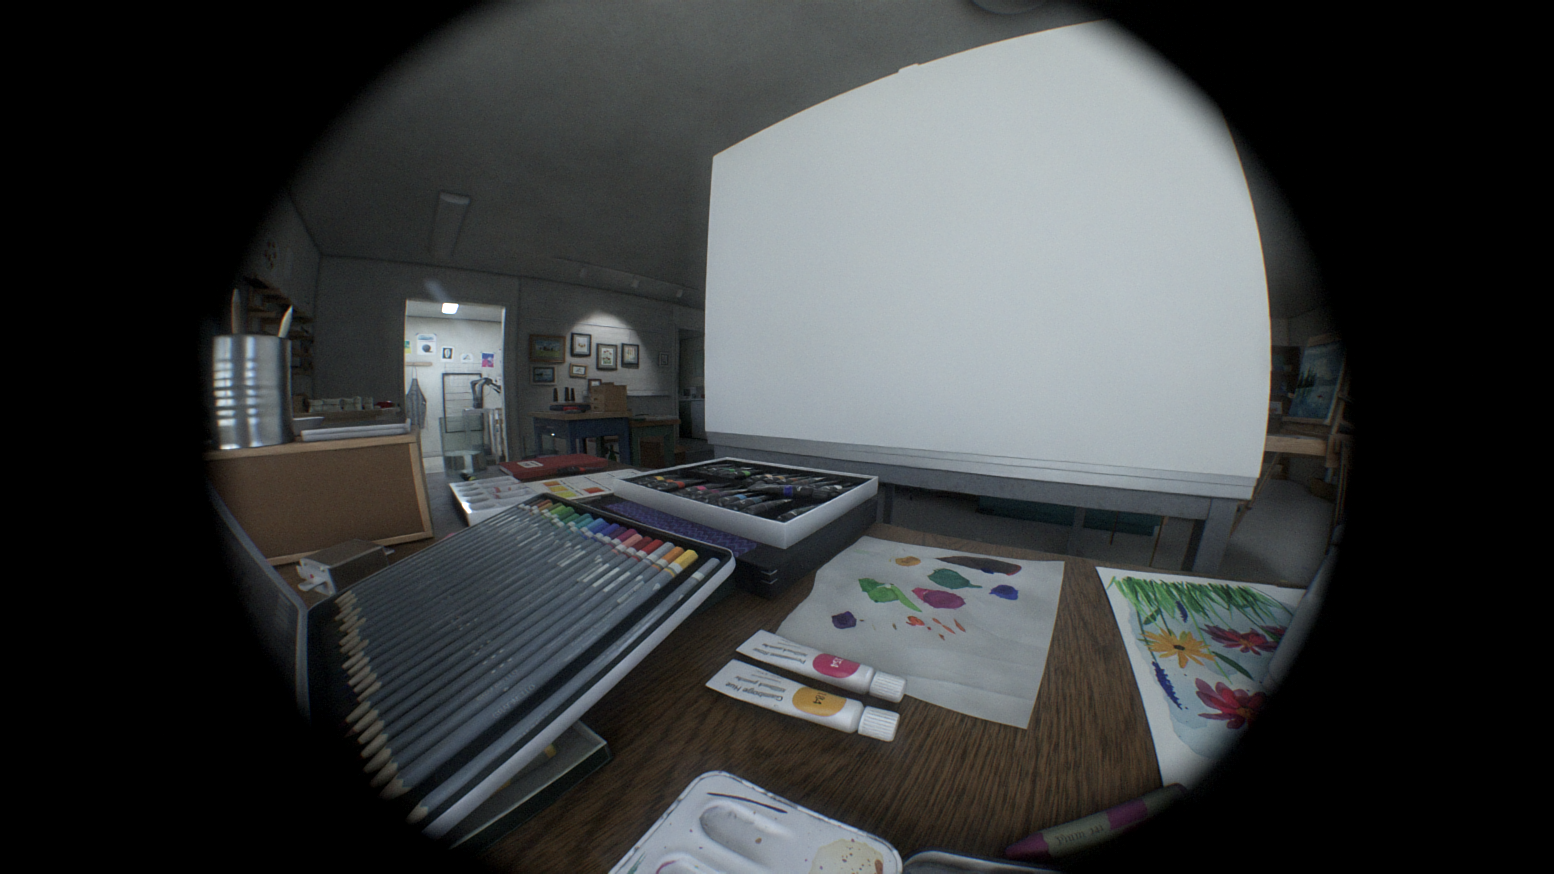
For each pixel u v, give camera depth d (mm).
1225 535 262
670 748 106
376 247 1868
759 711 130
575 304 3652
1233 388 245
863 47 848
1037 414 388
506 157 1329
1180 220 249
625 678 145
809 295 568
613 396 2206
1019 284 380
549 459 676
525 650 109
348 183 1091
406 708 75
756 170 604
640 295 4276
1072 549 1147
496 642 112
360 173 1060
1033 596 208
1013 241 374
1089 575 226
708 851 55
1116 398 329
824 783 92
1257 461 232
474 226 1972
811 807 82
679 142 1446
